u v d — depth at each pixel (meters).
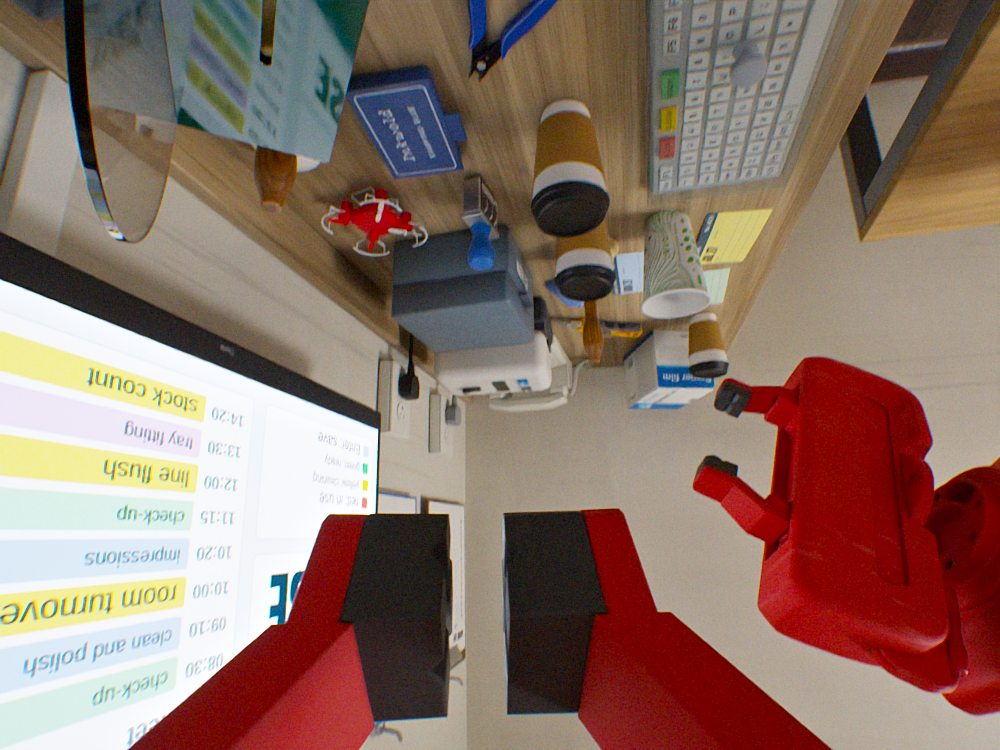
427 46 0.400
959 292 1.107
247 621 0.373
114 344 0.288
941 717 0.945
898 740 0.950
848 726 0.971
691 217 0.636
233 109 0.248
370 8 0.368
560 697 0.058
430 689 0.056
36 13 0.268
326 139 0.270
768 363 1.154
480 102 0.456
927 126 0.517
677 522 1.117
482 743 1.092
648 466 1.155
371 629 0.051
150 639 0.296
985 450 1.030
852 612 0.224
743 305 0.894
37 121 0.326
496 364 0.823
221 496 0.359
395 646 0.052
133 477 0.294
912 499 0.272
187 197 0.469
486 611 1.152
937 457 1.045
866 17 0.381
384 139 0.472
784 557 0.248
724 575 1.075
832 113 0.474
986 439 1.034
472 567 1.180
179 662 0.314
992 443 1.030
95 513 0.270
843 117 0.479
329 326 0.695
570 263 0.561
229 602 0.358
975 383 1.061
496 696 1.108
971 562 0.263
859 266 1.161
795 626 0.238
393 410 0.811
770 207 0.617
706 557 1.090
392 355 0.884
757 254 0.725
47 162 0.331
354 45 0.217
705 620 1.063
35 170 0.323
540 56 0.412
